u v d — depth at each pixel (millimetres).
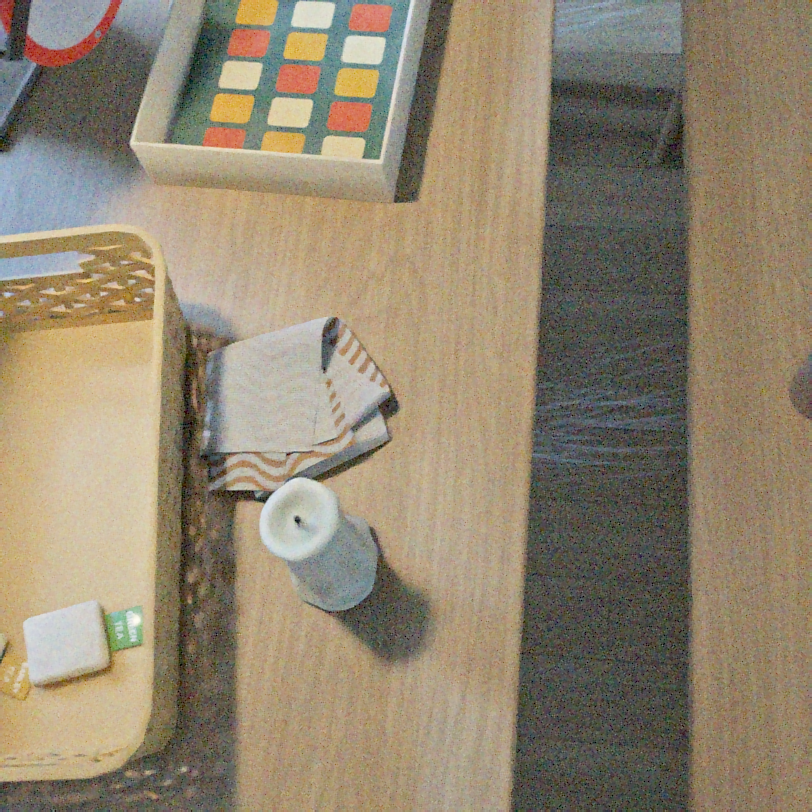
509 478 676
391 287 731
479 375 702
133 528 690
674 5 1633
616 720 1292
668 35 1615
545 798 1271
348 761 629
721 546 934
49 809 638
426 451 688
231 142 777
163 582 618
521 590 653
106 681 658
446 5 806
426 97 780
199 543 684
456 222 742
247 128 779
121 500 697
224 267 750
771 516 938
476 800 614
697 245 1033
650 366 1440
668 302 1468
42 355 740
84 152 797
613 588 1346
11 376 737
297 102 782
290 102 783
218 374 698
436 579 660
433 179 756
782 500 941
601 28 1633
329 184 741
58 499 702
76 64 826
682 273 1480
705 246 1032
